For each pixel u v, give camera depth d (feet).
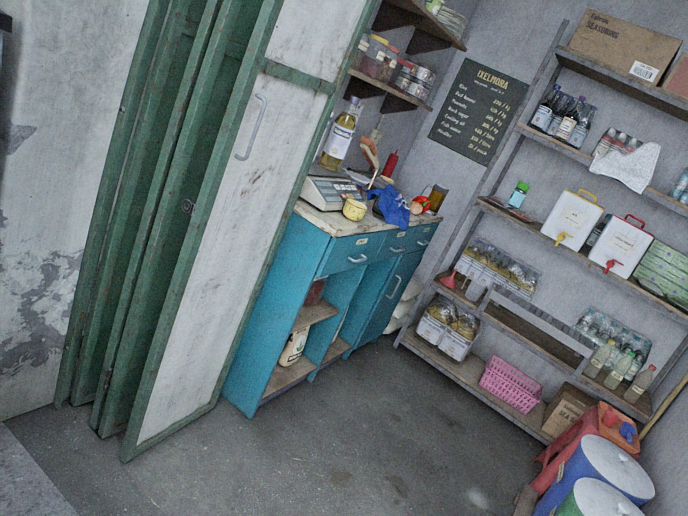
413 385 8.471
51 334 4.485
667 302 7.210
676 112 7.441
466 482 6.751
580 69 8.043
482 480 6.937
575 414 8.029
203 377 5.339
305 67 3.996
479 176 9.502
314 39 3.904
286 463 5.689
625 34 7.007
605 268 7.459
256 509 4.947
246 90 3.444
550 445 7.669
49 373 4.707
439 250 10.075
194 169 3.984
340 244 5.348
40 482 4.198
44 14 3.072
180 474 4.922
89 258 4.288
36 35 3.094
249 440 5.761
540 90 8.781
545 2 8.529
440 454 7.076
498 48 9.036
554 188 8.878
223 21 3.422
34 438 4.529
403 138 9.514
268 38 3.352
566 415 8.100
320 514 5.236
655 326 8.329
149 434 4.936
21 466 4.257
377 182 7.785
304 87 4.123
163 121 4.110
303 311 6.375
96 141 3.861
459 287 9.114
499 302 7.743
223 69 3.679
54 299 4.313
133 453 4.730
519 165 9.122
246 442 5.713
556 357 7.984
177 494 4.697
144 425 4.740
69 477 4.341
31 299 4.101
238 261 4.672
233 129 3.544
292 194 4.865
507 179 9.257
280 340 5.669
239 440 5.694
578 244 7.565
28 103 3.260
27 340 4.282
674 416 6.823
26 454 4.364
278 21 3.407
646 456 6.920
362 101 7.542
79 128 3.673
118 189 4.298
